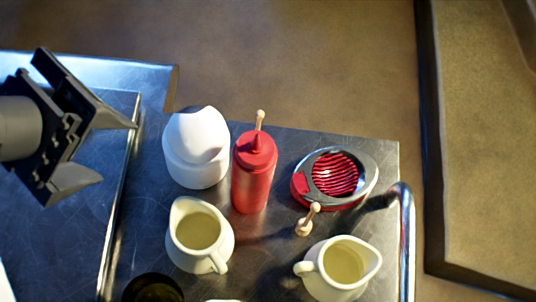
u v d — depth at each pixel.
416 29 2.056
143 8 2.001
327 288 0.661
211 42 1.953
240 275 0.713
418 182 1.778
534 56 1.783
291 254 0.730
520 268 1.506
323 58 1.959
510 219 1.572
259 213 0.752
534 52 1.780
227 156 0.718
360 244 0.661
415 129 1.863
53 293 0.647
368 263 0.666
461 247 1.523
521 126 1.719
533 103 1.765
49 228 0.683
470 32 1.873
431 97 1.830
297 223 0.749
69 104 0.446
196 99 1.848
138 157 0.773
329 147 0.771
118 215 0.734
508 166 1.650
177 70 0.905
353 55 1.976
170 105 0.880
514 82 1.796
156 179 0.761
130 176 0.760
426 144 1.820
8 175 0.709
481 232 1.547
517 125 1.720
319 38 1.997
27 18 1.951
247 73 1.907
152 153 0.777
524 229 1.561
